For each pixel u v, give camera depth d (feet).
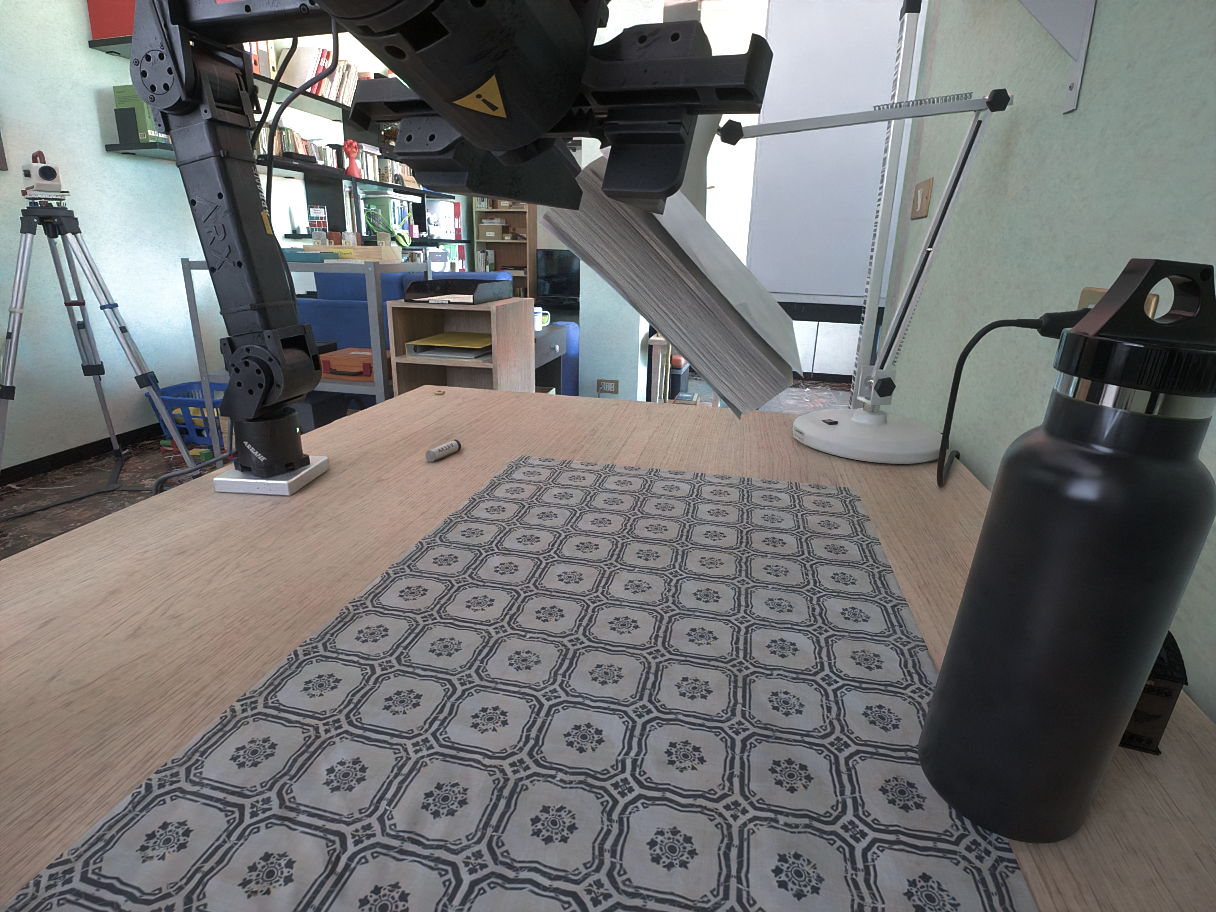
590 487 2.132
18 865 0.762
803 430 2.682
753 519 1.912
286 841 0.824
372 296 6.748
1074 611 0.729
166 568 1.517
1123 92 1.739
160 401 7.770
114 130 9.114
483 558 1.623
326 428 2.727
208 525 1.759
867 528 1.869
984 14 2.956
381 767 0.955
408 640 1.273
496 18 0.538
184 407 9.801
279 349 1.868
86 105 8.651
